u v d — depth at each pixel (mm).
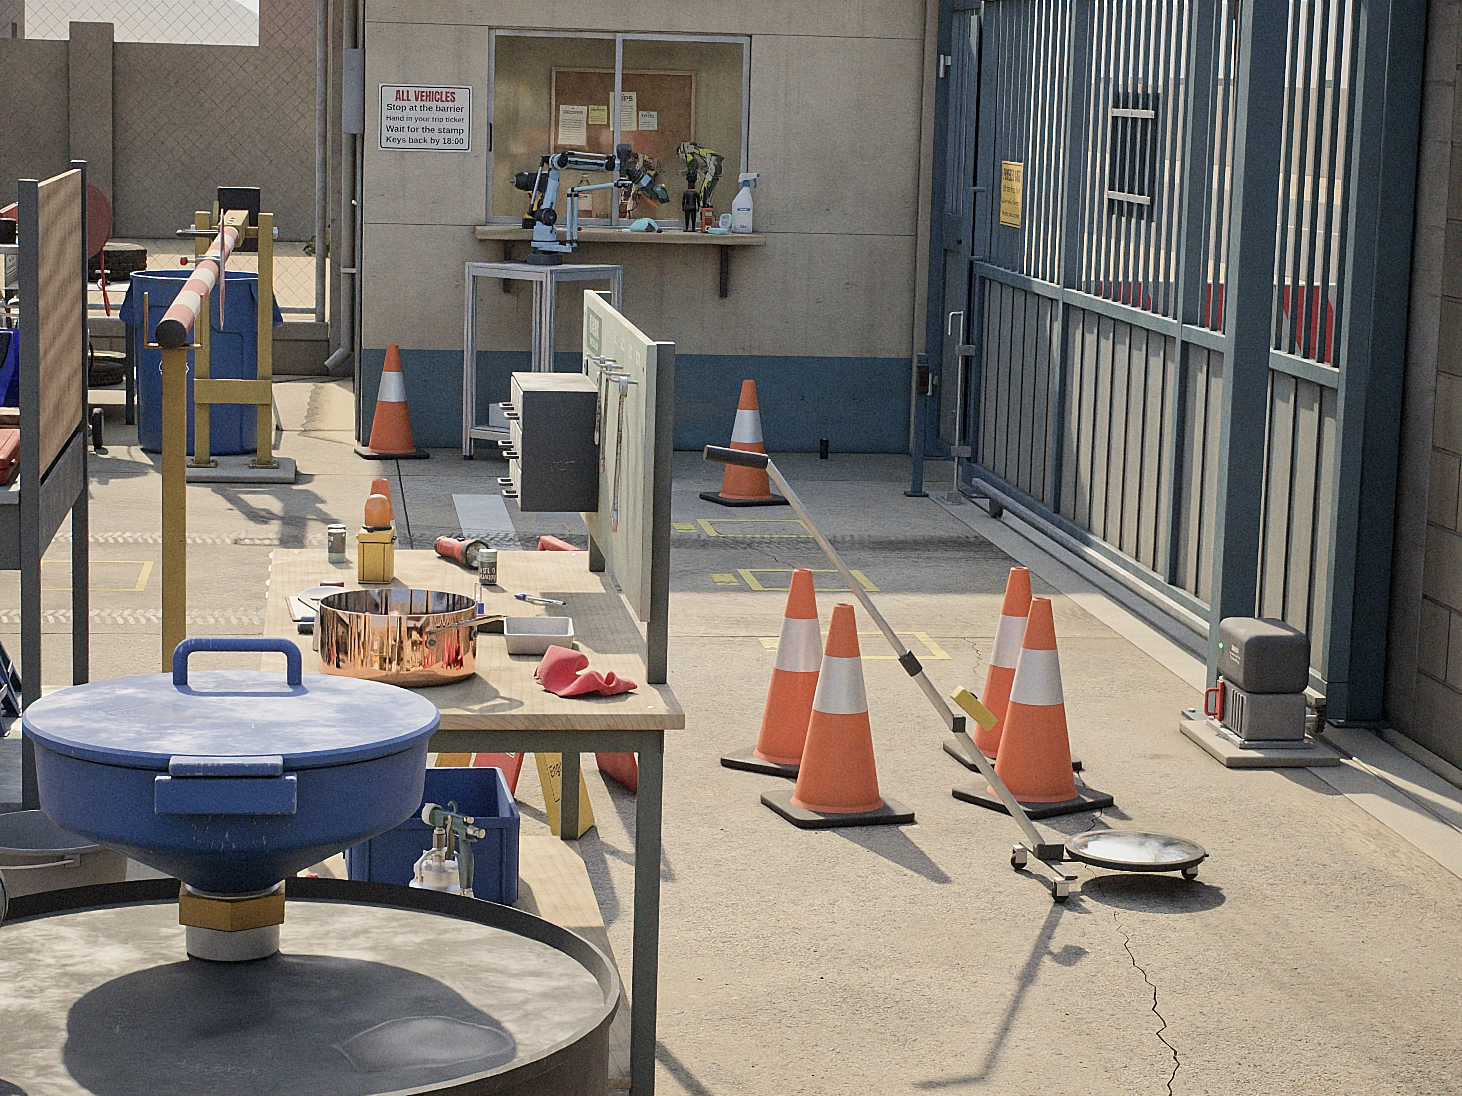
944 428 13710
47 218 6701
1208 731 8014
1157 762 7762
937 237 13757
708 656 9006
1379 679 8281
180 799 2131
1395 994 5812
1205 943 6123
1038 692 7207
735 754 7611
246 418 13327
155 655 8773
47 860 5503
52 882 5517
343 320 16566
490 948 2356
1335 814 7256
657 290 13825
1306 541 8209
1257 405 8113
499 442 5430
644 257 13793
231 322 13187
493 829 5314
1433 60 7987
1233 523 8156
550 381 5348
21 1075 2030
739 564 10732
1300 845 6946
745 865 6624
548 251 13270
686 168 16321
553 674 4500
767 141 13785
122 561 10399
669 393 4504
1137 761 7766
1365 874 6704
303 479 12604
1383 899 6499
